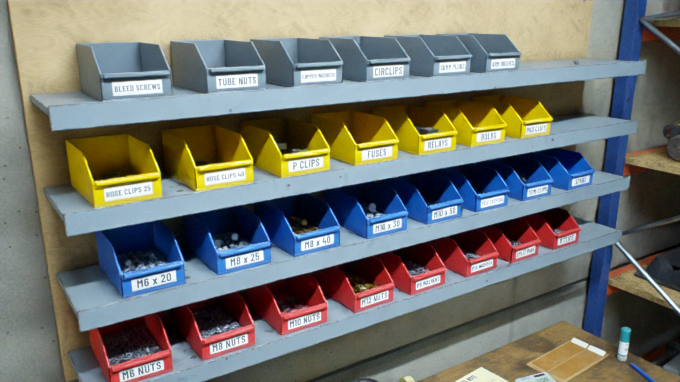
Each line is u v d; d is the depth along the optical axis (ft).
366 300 3.983
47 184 3.237
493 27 4.750
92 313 2.947
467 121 4.170
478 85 4.004
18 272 3.332
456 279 4.450
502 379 5.332
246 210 3.656
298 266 3.556
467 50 3.986
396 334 5.091
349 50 3.647
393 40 3.785
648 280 5.921
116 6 3.211
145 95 2.882
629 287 6.220
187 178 3.229
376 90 3.558
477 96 4.836
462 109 4.640
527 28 4.962
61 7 3.070
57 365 3.576
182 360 3.419
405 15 4.257
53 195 3.090
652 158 5.980
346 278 3.968
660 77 6.335
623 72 4.854
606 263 6.297
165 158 3.497
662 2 6.031
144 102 2.839
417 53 3.917
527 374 5.409
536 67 4.540
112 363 3.279
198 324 3.698
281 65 3.373
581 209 6.128
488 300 5.659
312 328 3.737
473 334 5.659
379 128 3.930
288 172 3.419
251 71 3.150
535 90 5.200
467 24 4.594
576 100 5.542
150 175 2.966
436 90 3.814
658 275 6.336
